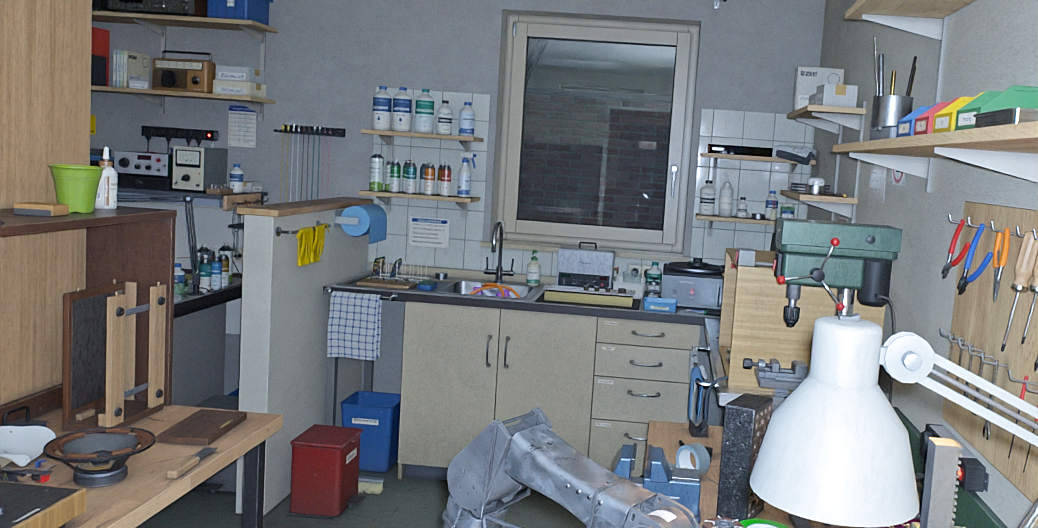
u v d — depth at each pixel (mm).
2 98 2012
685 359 3775
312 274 3753
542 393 3832
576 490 906
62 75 2202
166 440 2058
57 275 2238
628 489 911
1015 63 1738
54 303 2234
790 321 2213
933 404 2092
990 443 1665
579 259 4113
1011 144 1231
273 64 4366
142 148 4450
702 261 4298
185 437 2058
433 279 4333
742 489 1755
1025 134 1054
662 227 4445
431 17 4291
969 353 1814
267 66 4368
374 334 3760
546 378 3825
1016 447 1545
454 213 4362
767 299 2520
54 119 2185
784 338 2526
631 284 4073
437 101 4318
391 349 4454
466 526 1006
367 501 3664
